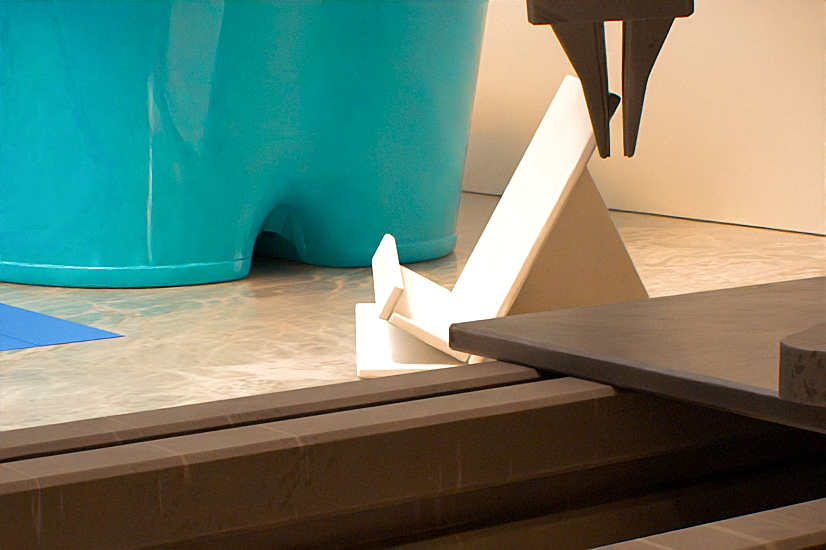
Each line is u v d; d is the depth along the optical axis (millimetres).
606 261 696
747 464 449
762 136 1017
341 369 656
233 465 361
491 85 1184
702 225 1039
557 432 405
